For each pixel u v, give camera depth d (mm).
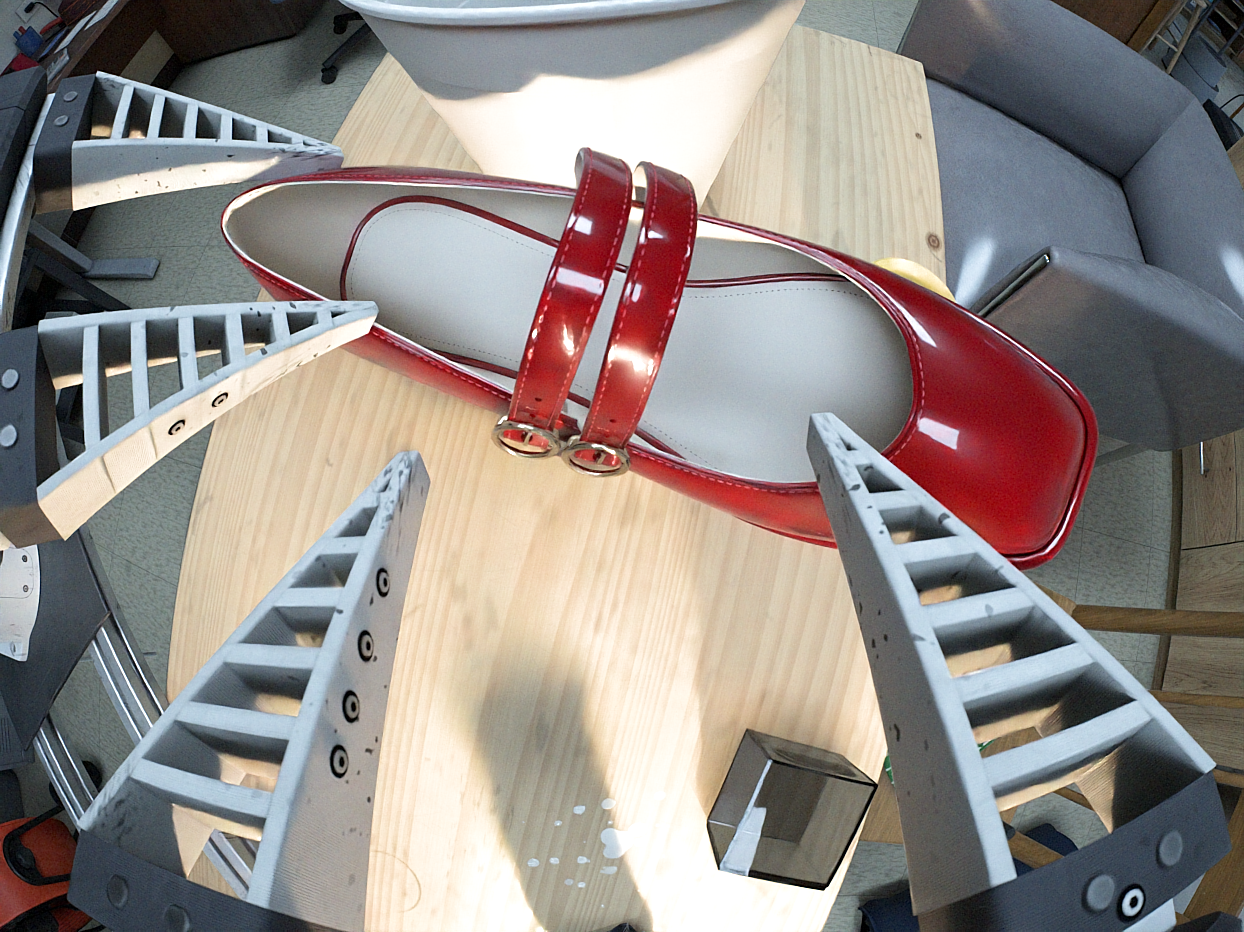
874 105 467
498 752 385
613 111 236
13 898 490
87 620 369
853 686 381
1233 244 485
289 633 79
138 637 1154
